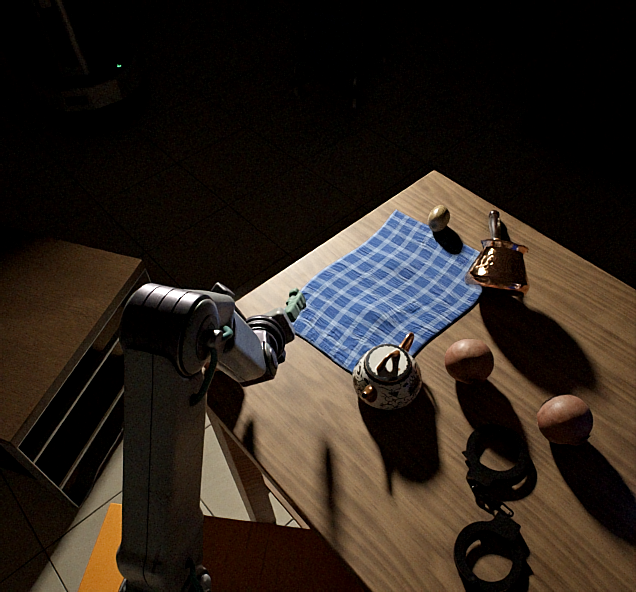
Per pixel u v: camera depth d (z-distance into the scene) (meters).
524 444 0.856
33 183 2.656
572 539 0.782
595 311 1.019
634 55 2.108
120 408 1.866
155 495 0.488
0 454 1.638
